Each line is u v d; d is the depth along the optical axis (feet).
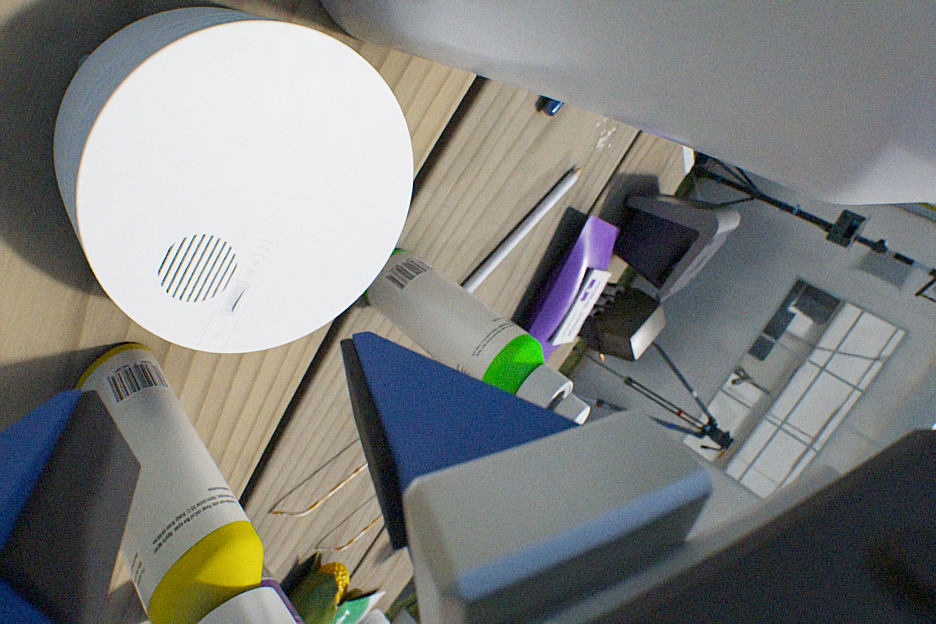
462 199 0.940
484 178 0.954
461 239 1.018
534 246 1.297
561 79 0.354
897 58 0.186
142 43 0.341
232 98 0.378
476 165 0.911
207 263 0.451
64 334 0.505
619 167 1.438
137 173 0.355
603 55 0.301
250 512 0.996
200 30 0.331
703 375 10.188
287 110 0.422
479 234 1.059
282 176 0.459
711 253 1.724
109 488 0.171
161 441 0.463
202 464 0.459
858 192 0.255
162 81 0.331
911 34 0.179
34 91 0.370
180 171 0.380
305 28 0.388
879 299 8.580
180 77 0.339
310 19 0.518
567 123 1.065
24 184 0.402
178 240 0.413
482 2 0.341
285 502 1.083
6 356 0.467
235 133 0.398
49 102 0.383
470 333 0.718
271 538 1.127
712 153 0.325
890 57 0.188
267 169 0.442
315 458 1.074
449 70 0.721
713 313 10.260
